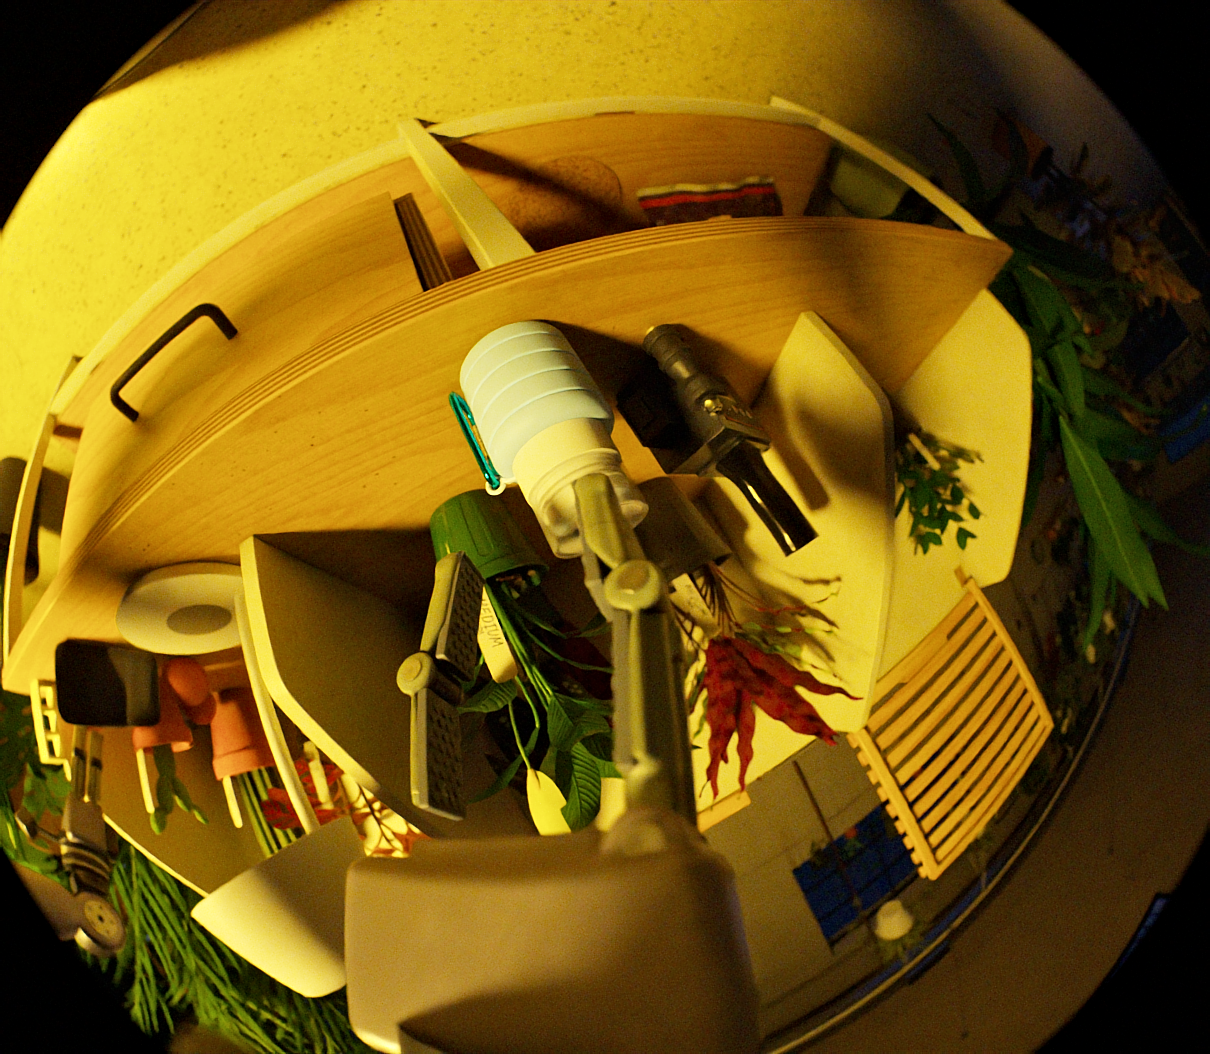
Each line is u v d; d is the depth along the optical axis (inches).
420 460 11.69
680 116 16.63
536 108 14.32
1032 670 116.69
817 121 18.29
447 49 11.12
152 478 6.19
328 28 5.87
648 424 11.56
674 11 11.42
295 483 9.43
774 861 99.30
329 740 9.62
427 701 4.39
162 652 10.23
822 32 12.16
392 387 8.69
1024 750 19.34
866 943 82.89
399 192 15.48
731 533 27.59
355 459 10.09
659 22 12.38
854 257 10.92
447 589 5.60
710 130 18.07
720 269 9.79
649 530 20.69
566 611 26.78
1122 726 71.64
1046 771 47.34
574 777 11.01
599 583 4.22
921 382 26.09
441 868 2.42
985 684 23.14
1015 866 66.06
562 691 18.95
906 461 25.30
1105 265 11.23
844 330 15.77
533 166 17.58
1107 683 90.74
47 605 4.71
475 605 6.03
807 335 13.53
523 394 7.97
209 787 16.13
